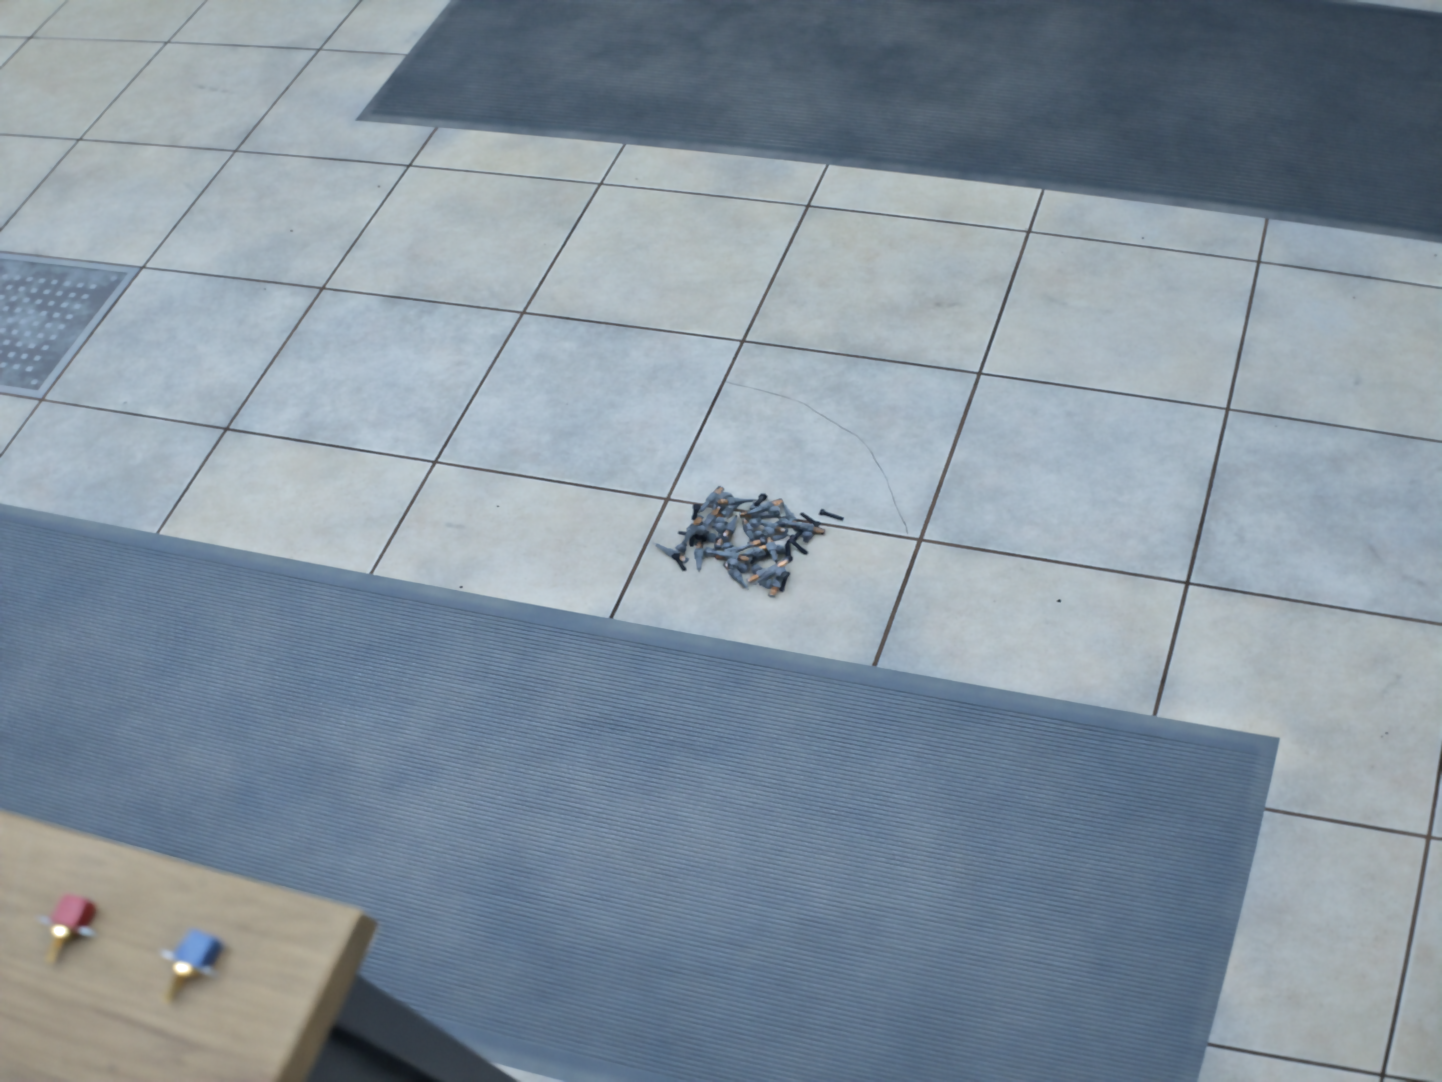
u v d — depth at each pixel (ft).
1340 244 6.944
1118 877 5.324
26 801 5.994
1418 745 5.481
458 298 7.351
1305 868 5.269
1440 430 6.279
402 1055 2.983
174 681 6.246
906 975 5.209
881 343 6.887
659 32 8.385
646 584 6.282
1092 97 7.693
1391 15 7.869
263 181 8.046
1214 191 7.211
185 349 7.374
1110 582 6.043
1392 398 6.403
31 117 8.692
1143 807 5.468
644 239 7.441
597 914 5.473
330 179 7.986
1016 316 6.894
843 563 6.236
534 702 6.005
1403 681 5.639
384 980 5.401
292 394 7.115
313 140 8.200
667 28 8.402
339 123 8.260
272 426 7.014
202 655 6.312
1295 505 6.148
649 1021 5.214
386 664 6.182
